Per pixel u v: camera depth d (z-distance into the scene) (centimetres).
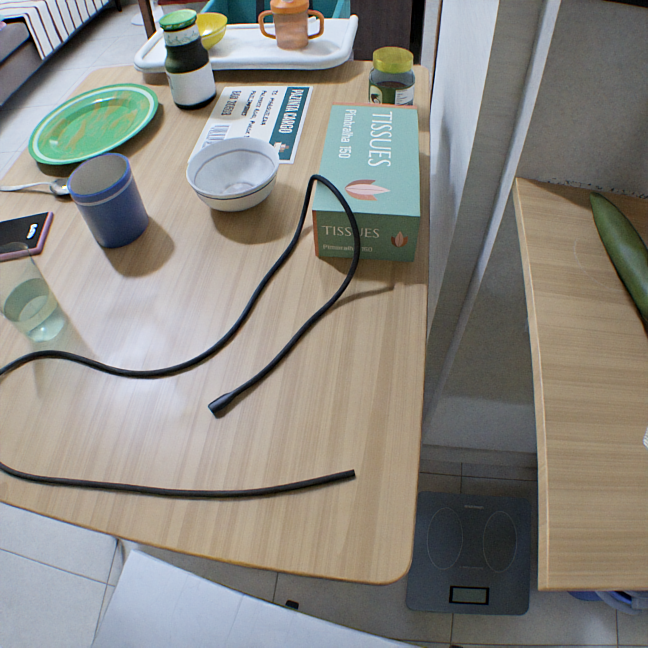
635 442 32.6
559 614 96.2
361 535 41.2
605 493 30.6
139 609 26.0
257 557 40.3
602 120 41.3
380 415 47.6
